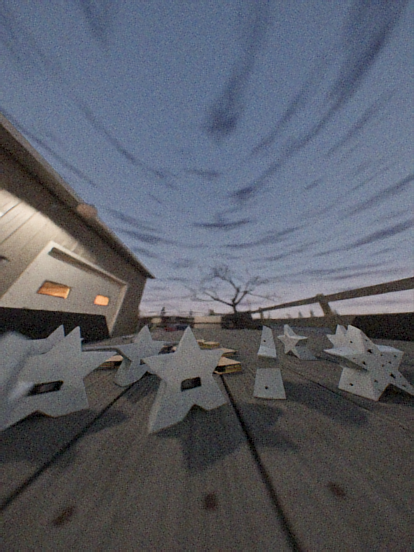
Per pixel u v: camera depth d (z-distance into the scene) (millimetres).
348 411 192
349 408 199
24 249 2205
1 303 1966
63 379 204
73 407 192
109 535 80
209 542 78
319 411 192
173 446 138
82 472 114
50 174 2266
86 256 3422
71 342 234
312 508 92
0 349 87
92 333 979
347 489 102
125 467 118
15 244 2106
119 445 139
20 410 171
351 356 248
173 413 173
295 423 169
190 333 258
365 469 116
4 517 88
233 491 101
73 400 196
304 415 184
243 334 1429
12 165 2035
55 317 720
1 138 1825
